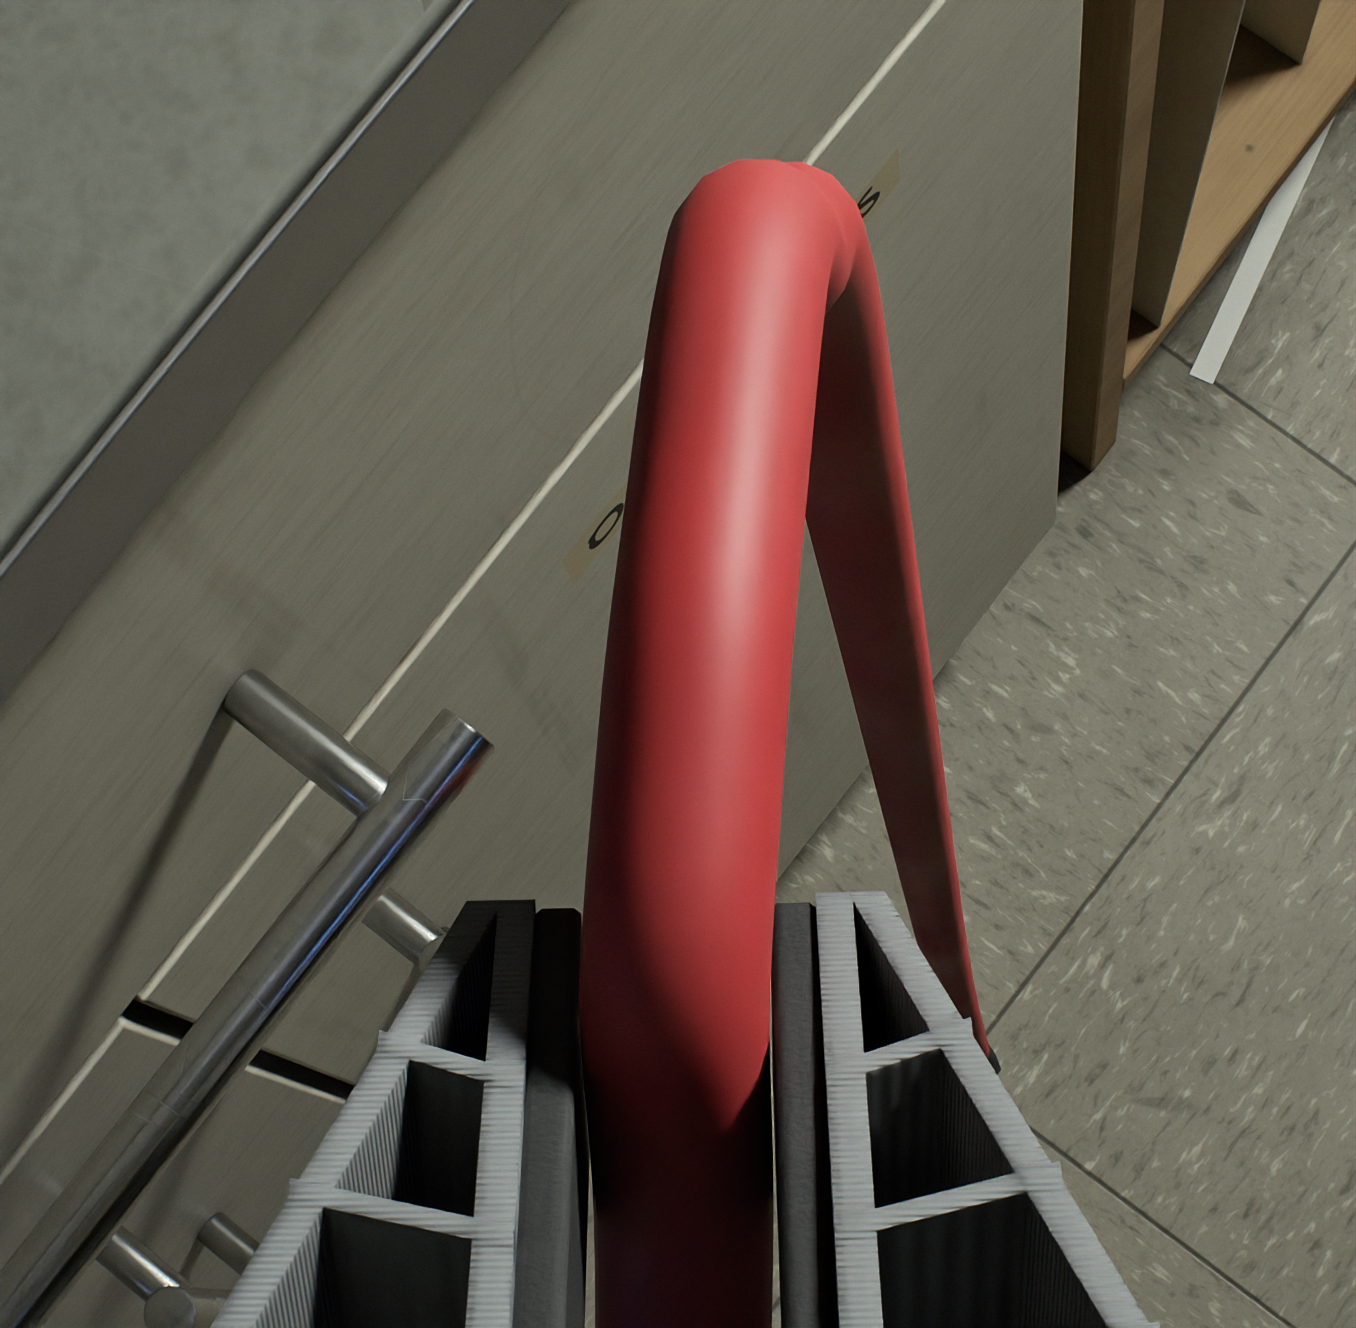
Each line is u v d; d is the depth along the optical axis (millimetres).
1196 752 1312
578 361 601
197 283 433
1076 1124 1285
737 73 572
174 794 562
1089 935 1300
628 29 511
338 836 669
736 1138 129
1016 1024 1295
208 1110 540
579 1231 128
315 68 438
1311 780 1305
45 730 491
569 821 847
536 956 134
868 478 213
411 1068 128
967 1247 120
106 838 546
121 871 564
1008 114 761
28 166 440
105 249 436
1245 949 1293
